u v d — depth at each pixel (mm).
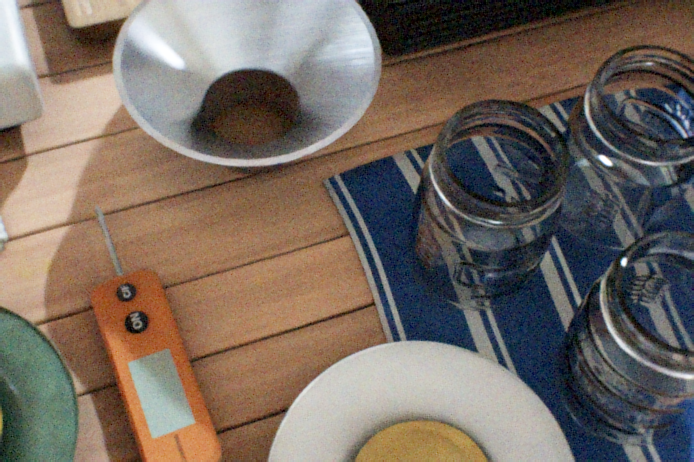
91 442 470
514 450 463
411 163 566
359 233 539
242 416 481
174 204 544
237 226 539
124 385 468
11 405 466
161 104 514
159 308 491
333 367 478
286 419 464
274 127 577
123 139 566
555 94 602
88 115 574
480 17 588
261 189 553
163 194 548
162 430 457
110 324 485
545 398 494
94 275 518
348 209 547
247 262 528
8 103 528
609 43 626
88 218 538
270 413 483
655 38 631
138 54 518
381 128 580
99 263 522
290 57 556
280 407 485
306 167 562
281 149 499
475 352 484
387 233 540
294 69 555
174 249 529
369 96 502
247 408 483
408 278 526
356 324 511
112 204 542
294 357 499
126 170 555
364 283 524
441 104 592
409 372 481
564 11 614
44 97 579
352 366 479
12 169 551
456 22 584
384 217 545
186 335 502
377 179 559
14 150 558
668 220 555
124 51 511
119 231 533
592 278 532
